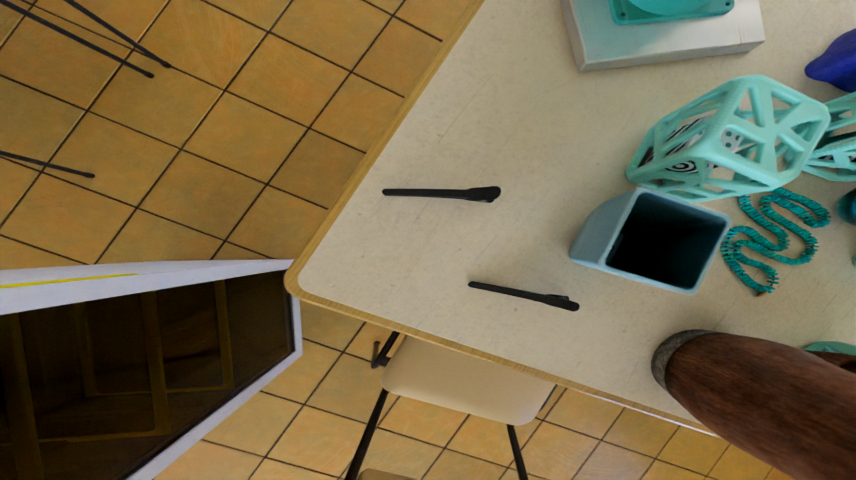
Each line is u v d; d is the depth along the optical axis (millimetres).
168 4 860
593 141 277
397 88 955
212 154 907
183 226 915
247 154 918
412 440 1061
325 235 255
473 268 273
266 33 898
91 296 381
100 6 841
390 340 609
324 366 1001
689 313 305
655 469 1195
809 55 296
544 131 271
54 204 868
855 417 165
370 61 939
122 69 860
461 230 269
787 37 292
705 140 196
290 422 1005
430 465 1077
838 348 305
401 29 942
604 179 281
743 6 266
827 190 312
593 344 295
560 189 277
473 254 272
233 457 990
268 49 901
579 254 229
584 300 289
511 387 611
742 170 202
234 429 983
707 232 212
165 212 904
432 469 1080
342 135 947
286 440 1007
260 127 916
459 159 264
